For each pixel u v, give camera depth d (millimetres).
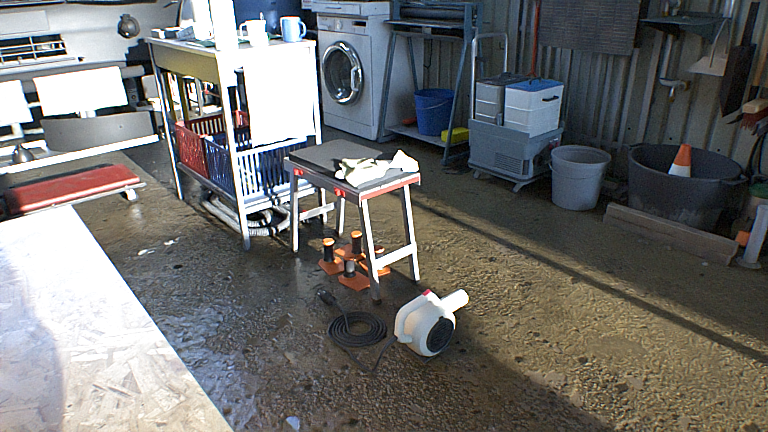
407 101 3763
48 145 2666
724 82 2049
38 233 597
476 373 1573
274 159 2454
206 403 357
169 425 339
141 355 402
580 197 2561
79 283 498
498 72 3314
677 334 1714
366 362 1626
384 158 1927
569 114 2942
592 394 1483
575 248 2256
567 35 2624
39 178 3156
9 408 351
